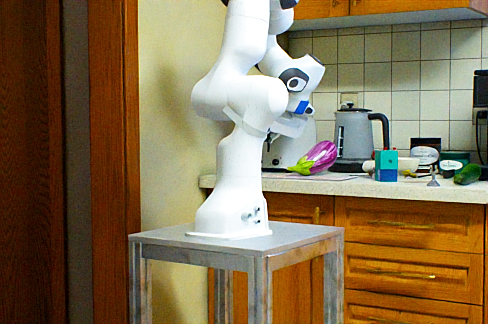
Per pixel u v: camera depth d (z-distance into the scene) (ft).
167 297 7.869
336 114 8.781
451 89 8.818
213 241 5.754
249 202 6.019
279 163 8.619
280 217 7.965
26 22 8.521
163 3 7.660
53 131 8.052
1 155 8.862
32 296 8.730
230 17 6.153
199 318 8.377
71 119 7.969
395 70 9.155
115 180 7.271
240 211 5.940
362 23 9.043
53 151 8.069
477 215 6.869
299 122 8.135
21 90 8.626
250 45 6.072
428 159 8.483
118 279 7.325
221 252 5.620
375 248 7.403
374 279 7.428
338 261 6.359
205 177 8.225
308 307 7.852
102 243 7.405
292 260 5.740
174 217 7.929
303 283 7.854
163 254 5.903
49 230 8.525
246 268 5.473
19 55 8.610
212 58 8.434
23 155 8.671
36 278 8.679
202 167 8.335
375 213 7.409
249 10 6.102
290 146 8.617
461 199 6.791
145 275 6.117
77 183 7.978
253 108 5.940
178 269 8.017
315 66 7.672
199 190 8.300
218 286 7.055
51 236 8.160
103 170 7.343
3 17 8.709
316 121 9.744
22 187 8.710
